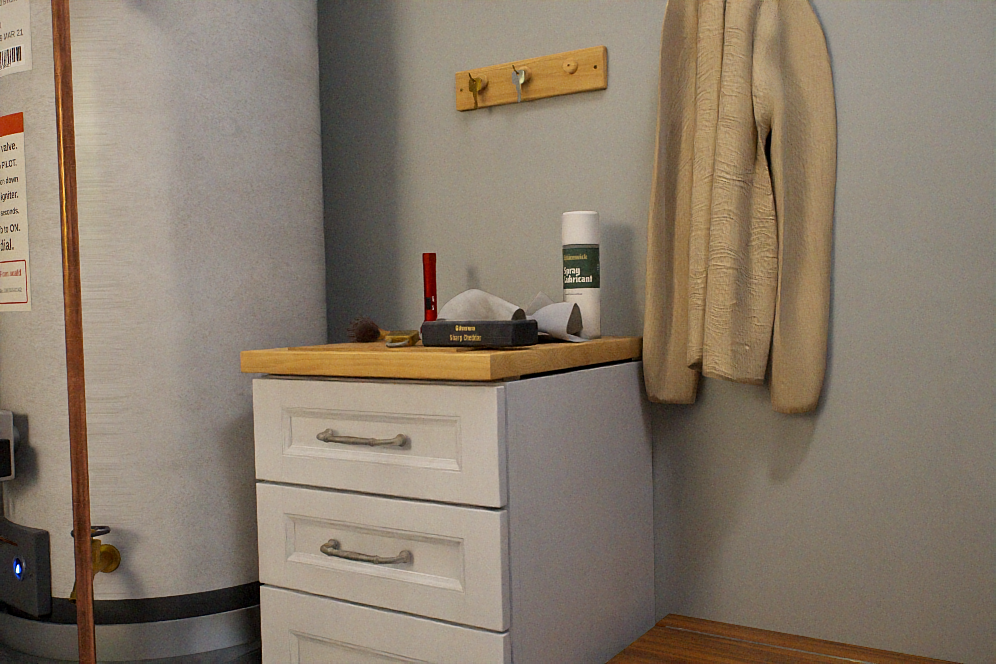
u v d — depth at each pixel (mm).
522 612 1193
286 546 1356
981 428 1276
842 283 1365
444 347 1235
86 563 1251
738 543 1468
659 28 1500
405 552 1233
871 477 1356
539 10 1617
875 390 1347
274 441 1359
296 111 1558
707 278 1337
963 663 1298
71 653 1393
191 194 1417
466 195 1717
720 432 1476
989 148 1255
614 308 1565
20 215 1424
